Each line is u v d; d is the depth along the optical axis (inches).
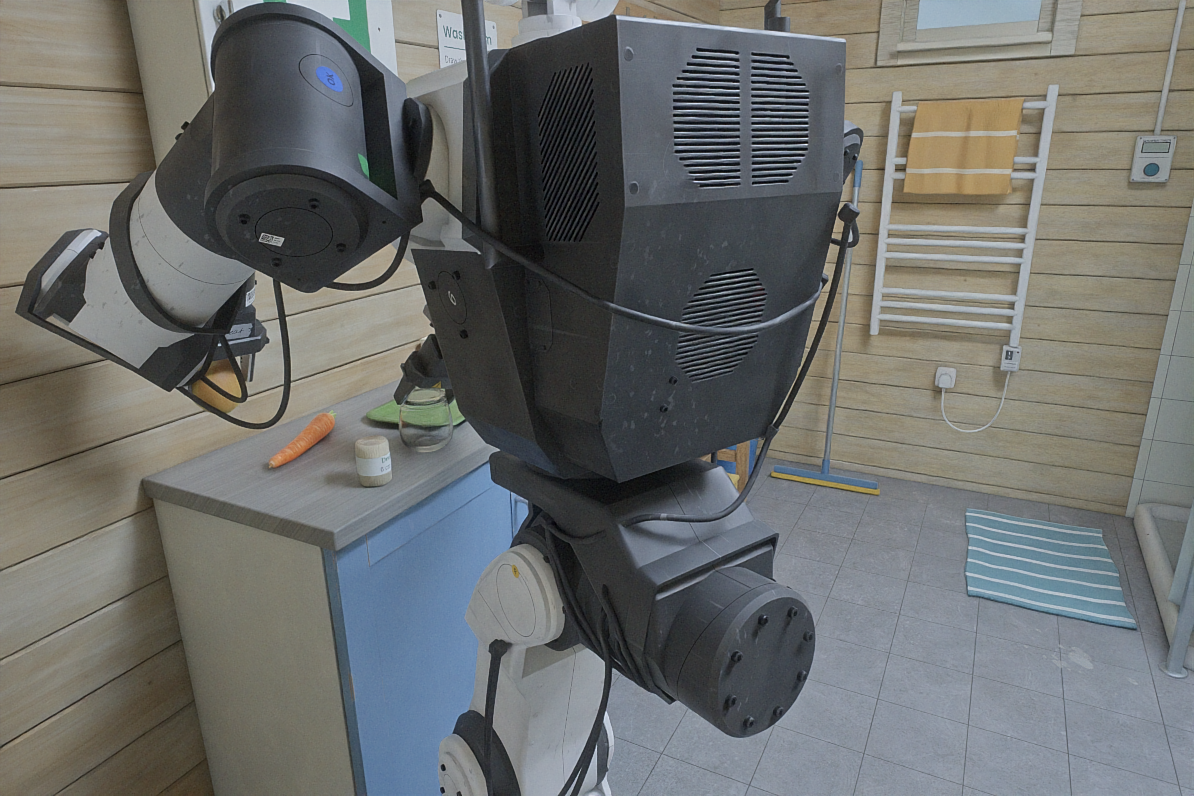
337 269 19.81
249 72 18.03
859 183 112.17
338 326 56.38
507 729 33.01
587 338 19.33
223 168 16.76
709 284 19.87
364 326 58.72
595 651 25.12
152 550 45.65
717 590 22.09
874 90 109.11
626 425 20.26
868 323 118.36
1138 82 95.45
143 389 43.90
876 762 66.66
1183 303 99.32
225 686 47.28
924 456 120.04
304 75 18.22
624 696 75.16
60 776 42.54
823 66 20.17
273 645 43.63
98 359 41.51
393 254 60.49
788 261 21.38
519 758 32.58
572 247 19.09
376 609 42.46
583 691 32.52
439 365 44.15
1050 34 95.77
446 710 49.80
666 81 17.24
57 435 40.11
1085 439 109.31
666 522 23.32
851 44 108.84
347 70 19.62
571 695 32.10
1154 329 101.77
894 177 108.18
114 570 43.75
